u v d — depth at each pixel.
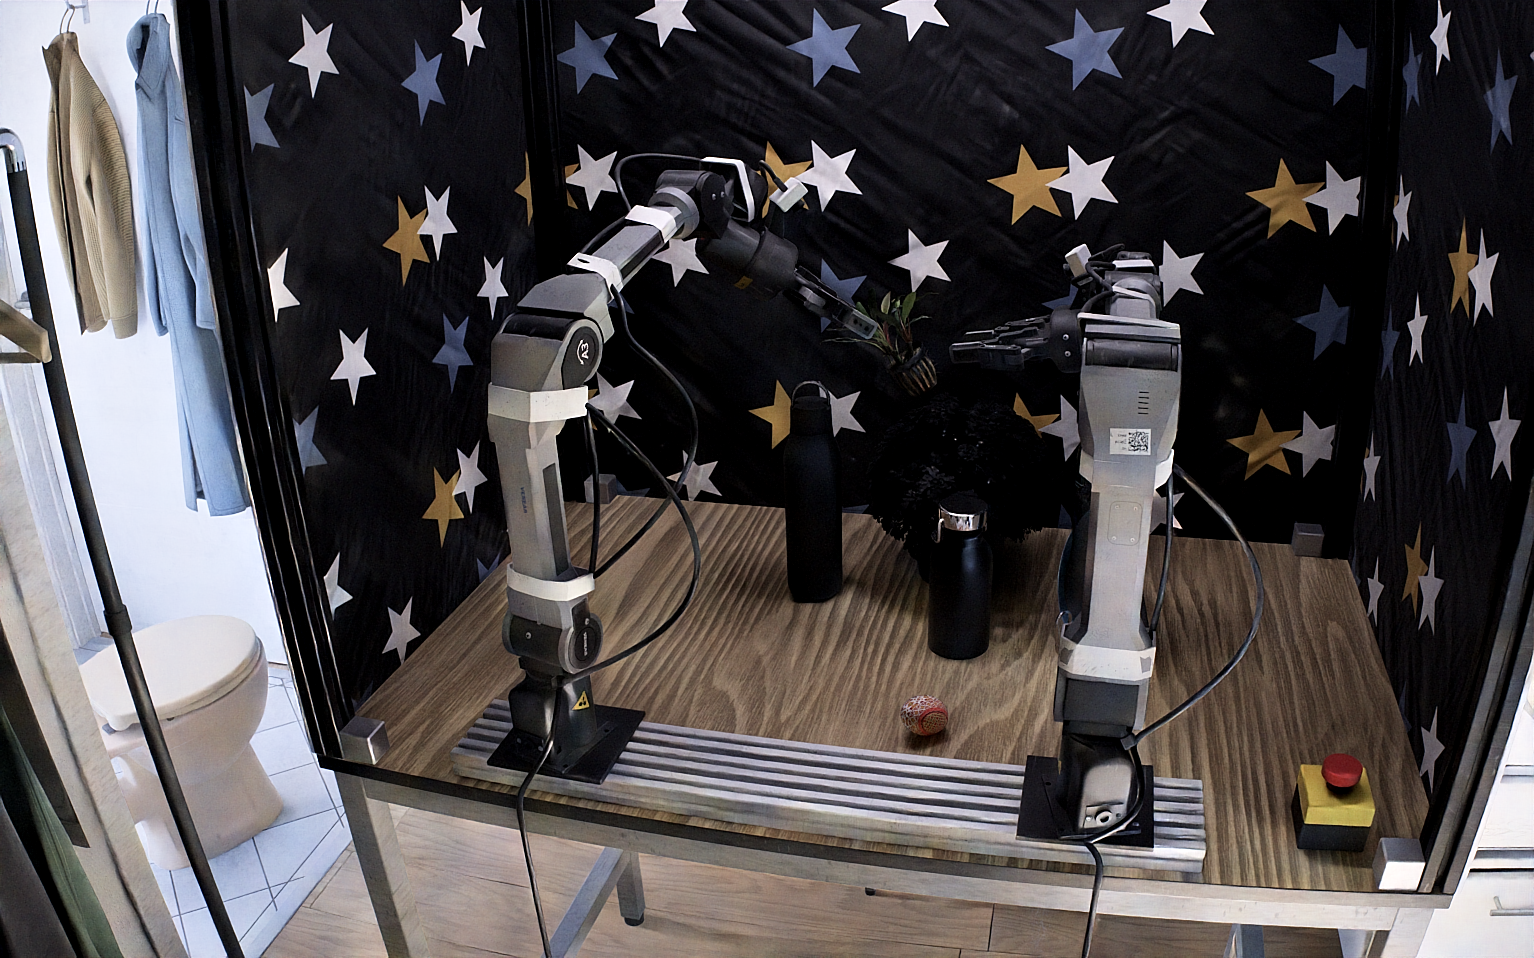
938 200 1.563
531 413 1.047
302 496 1.148
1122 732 1.012
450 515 1.523
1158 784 1.095
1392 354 1.359
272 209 1.120
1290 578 1.511
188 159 2.450
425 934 2.161
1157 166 1.464
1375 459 1.425
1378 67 1.296
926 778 1.141
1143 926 2.091
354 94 1.233
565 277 1.120
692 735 1.221
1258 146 1.415
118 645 1.321
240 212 1.017
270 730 2.817
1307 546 1.558
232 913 2.193
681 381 1.769
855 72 1.526
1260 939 1.747
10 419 2.907
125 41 2.493
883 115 1.539
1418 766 1.109
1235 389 1.545
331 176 1.211
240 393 1.082
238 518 2.942
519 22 1.580
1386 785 1.092
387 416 1.362
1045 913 2.153
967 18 1.459
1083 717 1.012
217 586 3.057
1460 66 1.057
